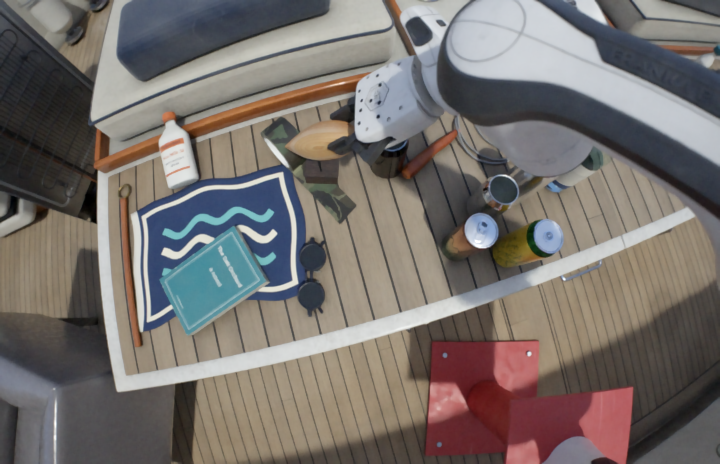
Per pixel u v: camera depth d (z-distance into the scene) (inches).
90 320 42.62
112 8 24.32
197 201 23.84
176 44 19.15
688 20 24.48
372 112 14.23
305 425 41.14
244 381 42.56
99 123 21.45
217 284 21.35
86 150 38.08
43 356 19.10
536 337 43.44
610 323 43.57
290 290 22.23
